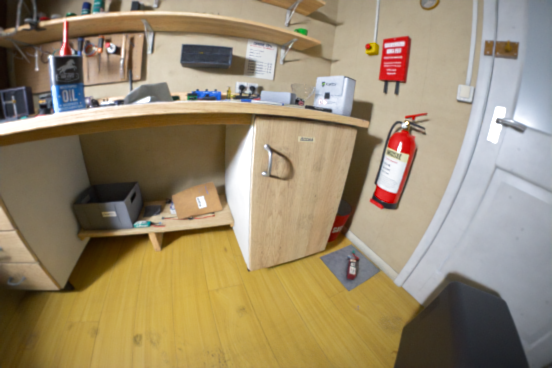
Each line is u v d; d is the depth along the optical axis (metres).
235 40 0.904
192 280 0.786
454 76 0.515
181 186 1.156
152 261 0.817
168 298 0.650
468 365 0.167
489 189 0.459
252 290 0.809
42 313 0.278
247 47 0.948
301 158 0.675
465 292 0.356
